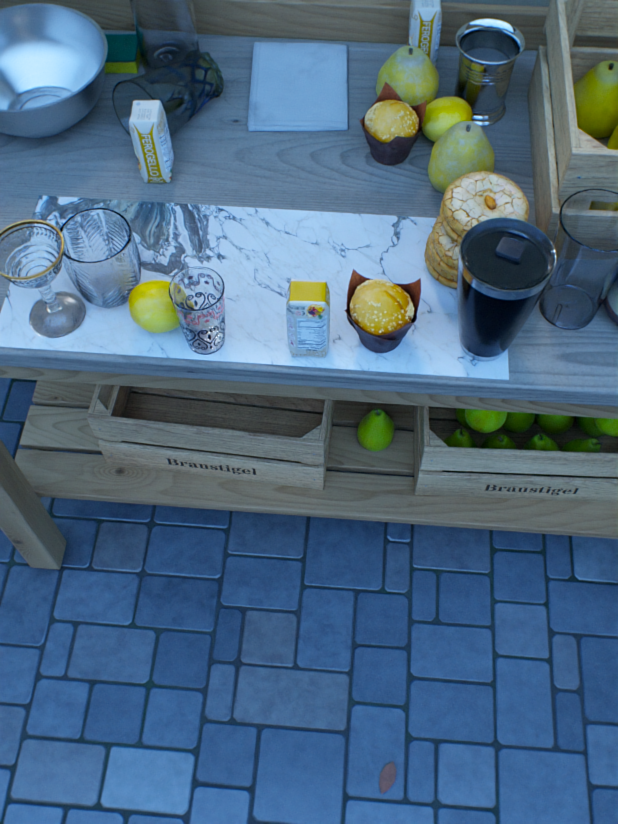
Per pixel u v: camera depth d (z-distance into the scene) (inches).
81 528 70.17
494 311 35.06
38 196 44.78
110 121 47.61
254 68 49.44
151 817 59.33
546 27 44.29
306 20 49.96
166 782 60.43
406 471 63.03
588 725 62.21
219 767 60.91
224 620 66.25
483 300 34.71
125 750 61.53
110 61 48.91
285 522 70.34
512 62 44.40
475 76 44.80
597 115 44.22
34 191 44.96
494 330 36.38
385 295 37.35
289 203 44.44
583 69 46.61
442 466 58.02
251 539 69.60
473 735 61.92
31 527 61.39
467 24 45.15
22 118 43.44
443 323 40.46
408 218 43.79
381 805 59.65
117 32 51.50
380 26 49.90
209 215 43.97
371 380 39.25
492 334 36.73
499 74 44.56
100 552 69.10
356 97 48.49
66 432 64.73
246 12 49.83
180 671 64.33
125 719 62.59
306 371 39.23
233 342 39.97
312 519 70.49
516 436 63.73
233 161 46.00
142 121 41.82
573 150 36.86
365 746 61.56
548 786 60.18
